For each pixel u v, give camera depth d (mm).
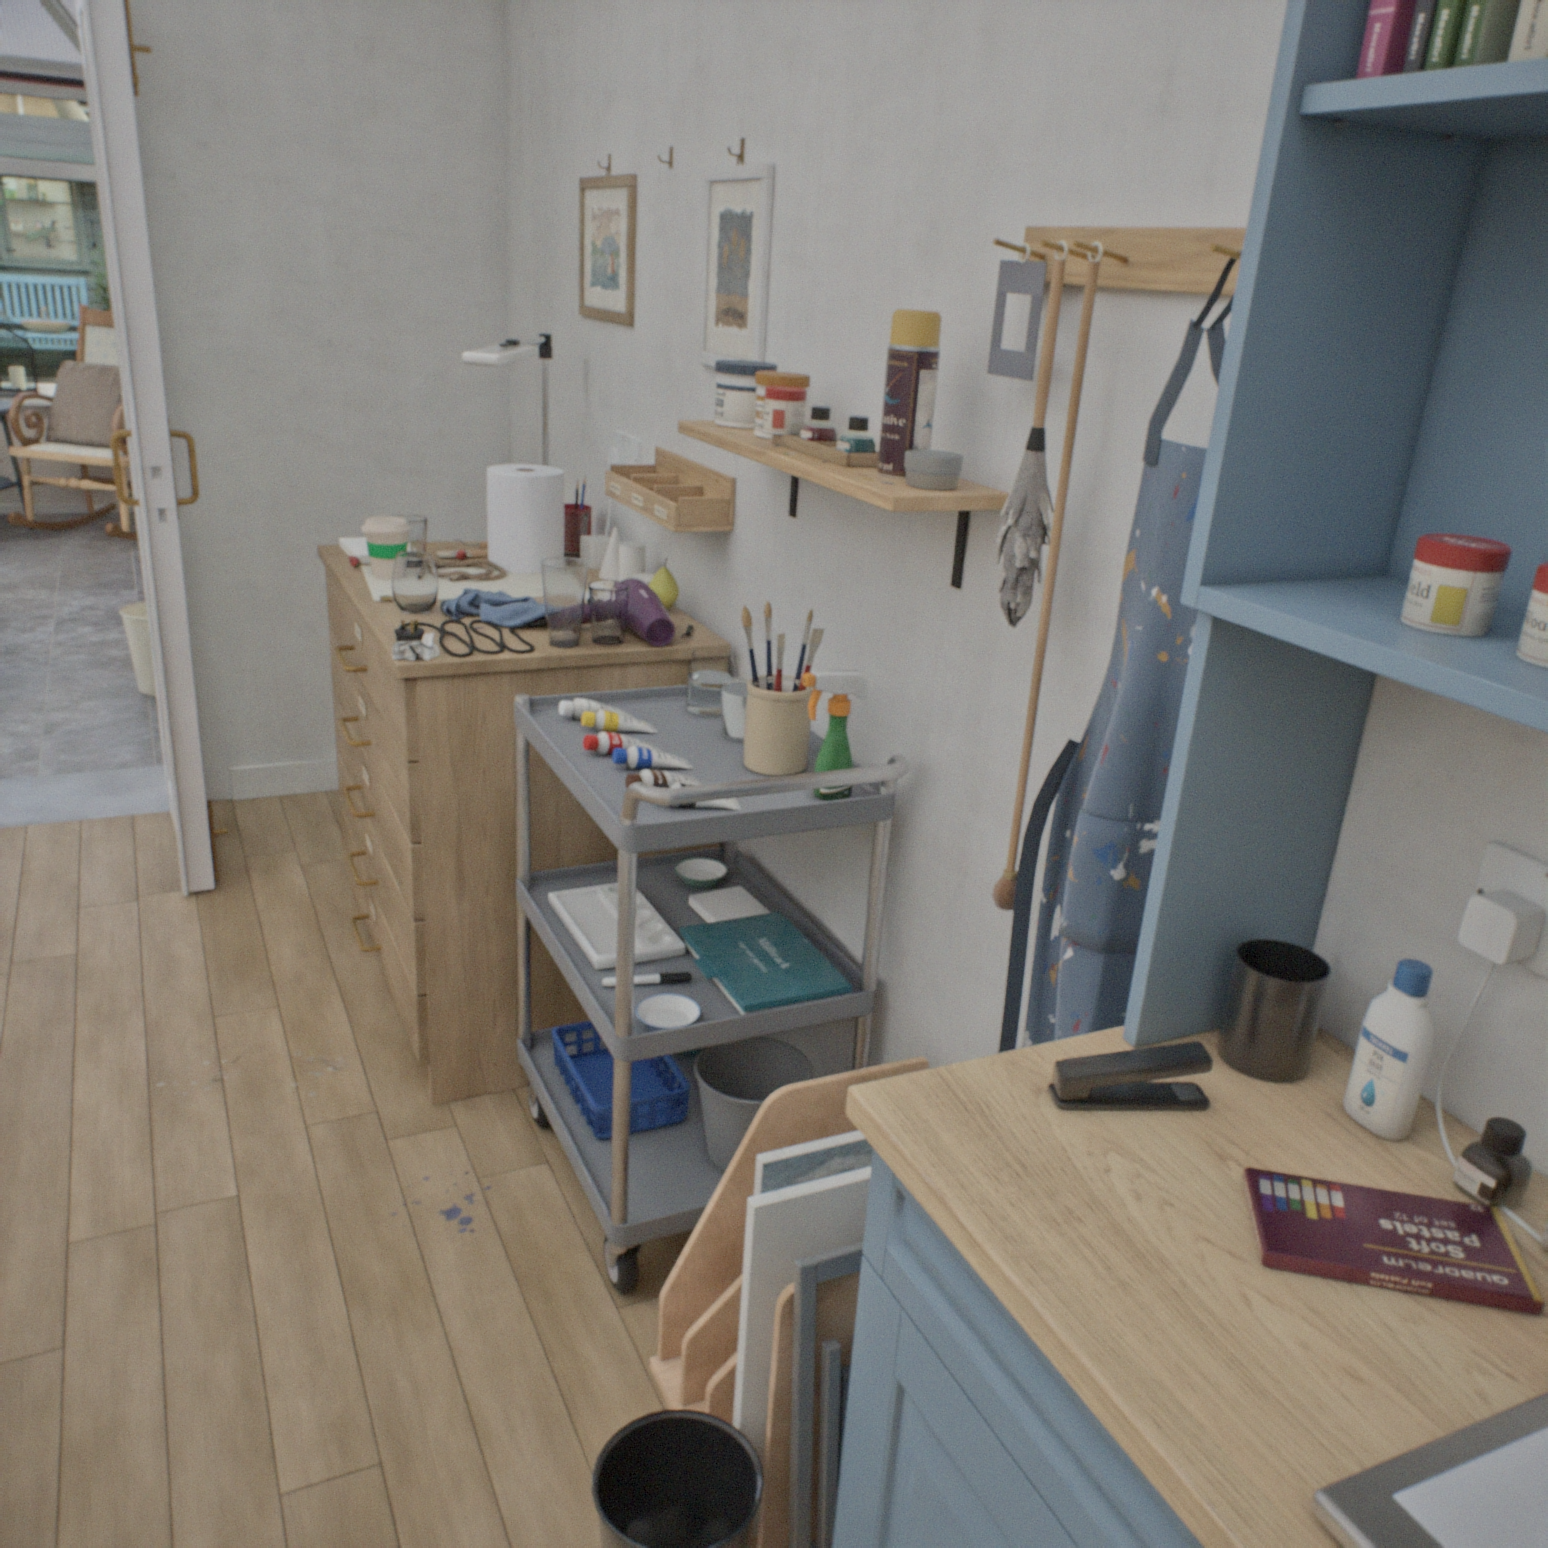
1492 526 1049
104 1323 1969
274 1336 1964
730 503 2394
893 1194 1135
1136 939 1462
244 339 3399
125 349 2758
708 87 2323
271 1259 2109
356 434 3590
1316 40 928
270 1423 1824
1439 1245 970
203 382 3394
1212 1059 1121
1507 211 1013
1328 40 932
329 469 3592
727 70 2248
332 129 3321
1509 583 1041
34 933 3015
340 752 3060
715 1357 1820
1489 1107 1124
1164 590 1323
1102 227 1421
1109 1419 844
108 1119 2411
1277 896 1228
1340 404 1052
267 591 3634
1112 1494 894
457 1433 1824
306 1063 2608
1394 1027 1086
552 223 3198
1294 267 987
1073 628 1559
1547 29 799
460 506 3772
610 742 2030
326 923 3140
